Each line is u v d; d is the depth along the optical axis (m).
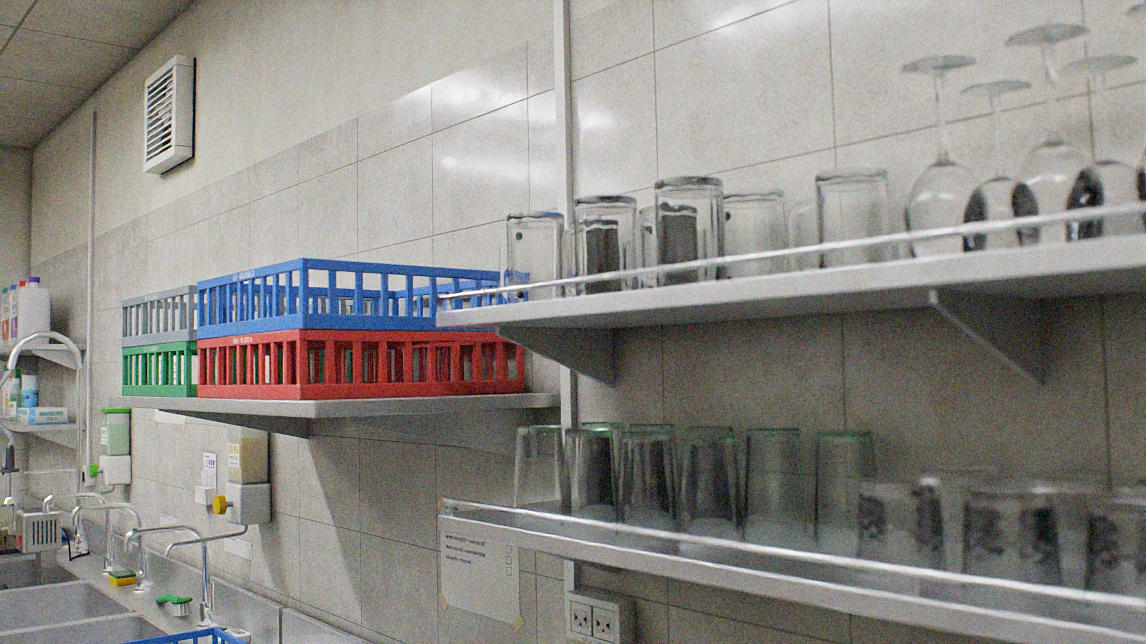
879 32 1.119
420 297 1.821
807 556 0.866
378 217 2.009
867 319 1.124
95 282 3.717
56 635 2.466
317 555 2.190
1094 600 0.675
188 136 2.871
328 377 1.357
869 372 1.120
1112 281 0.777
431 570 1.824
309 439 2.233
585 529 1.173
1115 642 0.659
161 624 2.507
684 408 1.342
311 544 2.215
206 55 2.829
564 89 1.536
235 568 2.563
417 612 1.859
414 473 1.877
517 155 1.648
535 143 1.611
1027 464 0.975
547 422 1.570
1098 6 0.929
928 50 1.070
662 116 1.387
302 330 1.334
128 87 3.448
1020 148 0.988
